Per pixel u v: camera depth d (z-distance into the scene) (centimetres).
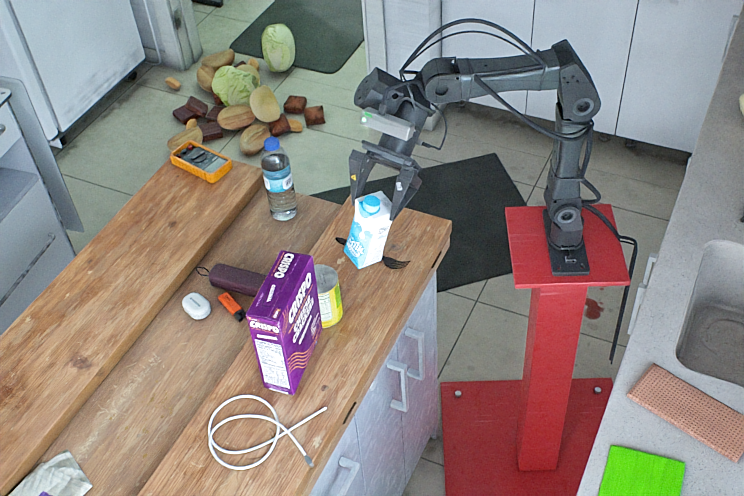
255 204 202.6
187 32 376.2
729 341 178.9
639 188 318.7
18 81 235.3
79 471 155.8
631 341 158.8
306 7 414.6
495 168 329.2
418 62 327.5
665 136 317.2
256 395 161.4
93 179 335.6
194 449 154.1
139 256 187.6
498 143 339.9
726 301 184.1
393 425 203.3
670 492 137.1
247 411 159.1
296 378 159.7
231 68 350.4
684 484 138.8
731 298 183.1
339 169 333.4
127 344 173.4
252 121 350.5
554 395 214.6
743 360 175.5
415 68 330.0
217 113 356.1
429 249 185.3
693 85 298.5
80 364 168.2
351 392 161.0
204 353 173.1
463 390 259.6
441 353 271.0
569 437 247.1
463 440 247.9
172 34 370.9
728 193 184.5
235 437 155.4
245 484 148.9
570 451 244.0
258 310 147.7
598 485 139.3
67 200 266.7
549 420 222.6
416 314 195.5
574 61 147.1
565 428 249.1
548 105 329.6
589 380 260.1
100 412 164.5
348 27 400.9
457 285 289.6
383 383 186.7
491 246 301.2
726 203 182.4
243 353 168.3
